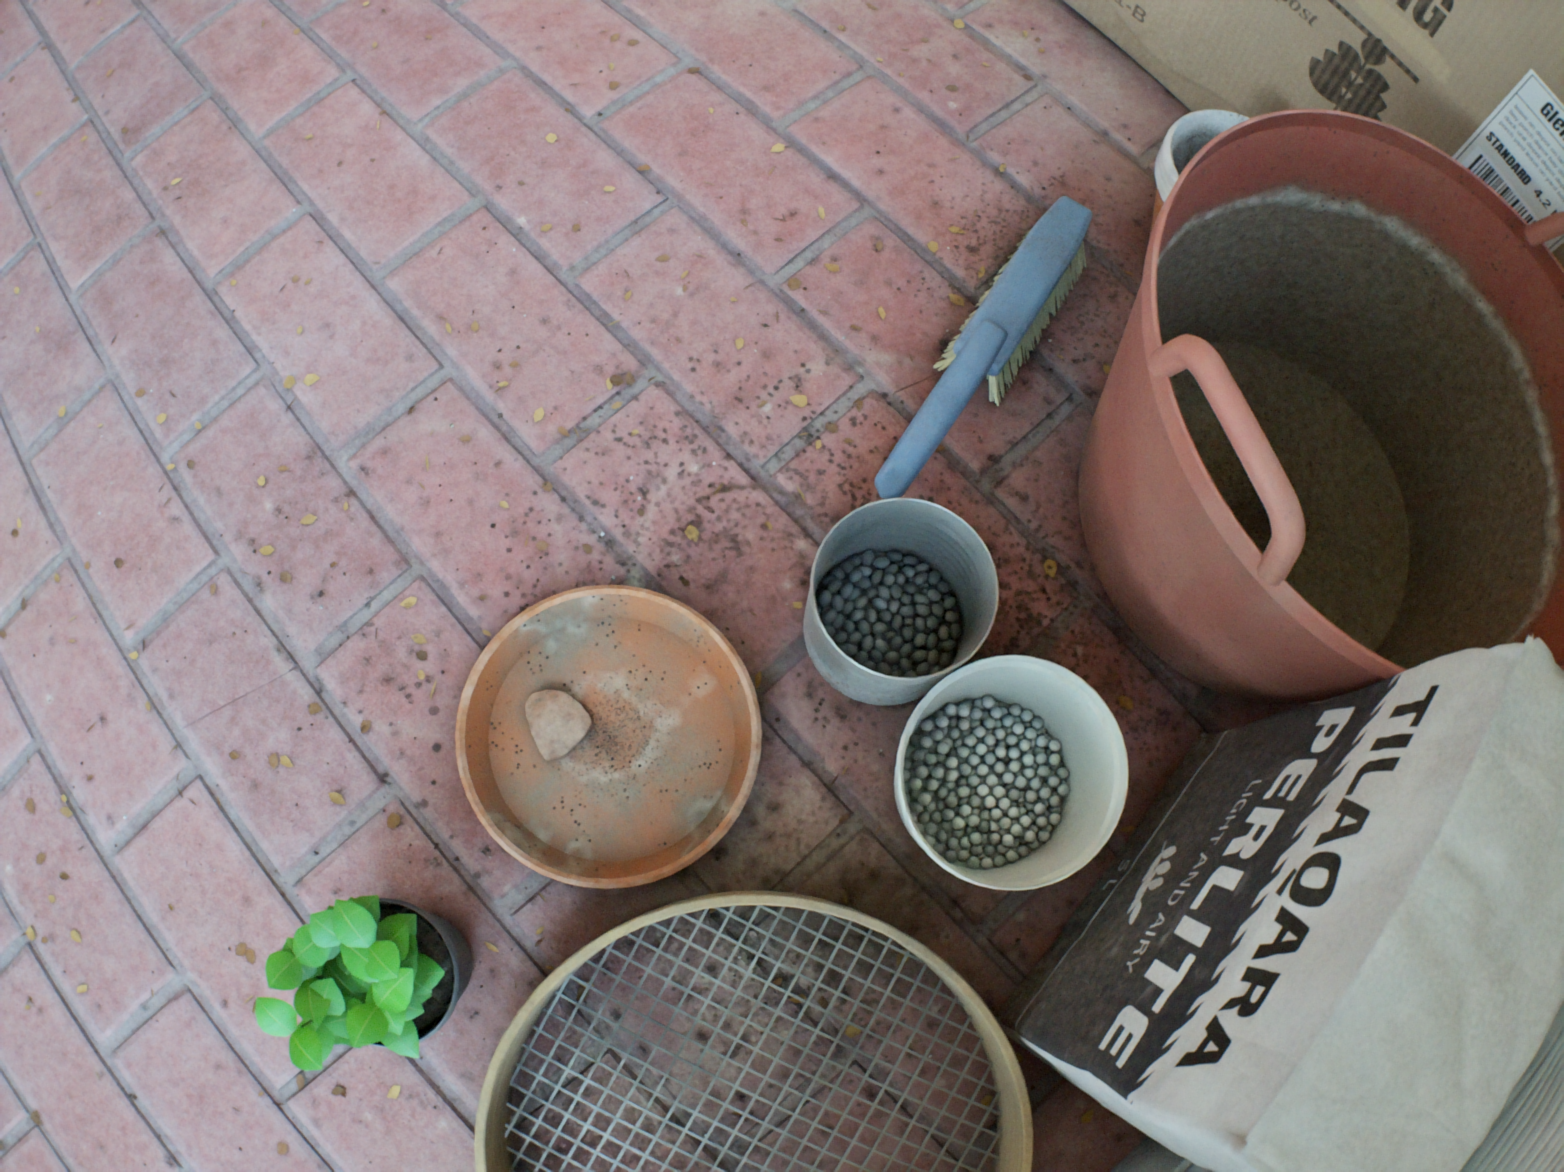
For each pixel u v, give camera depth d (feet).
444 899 2.087
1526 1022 0.919
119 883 2.076
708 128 2.589
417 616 2.243
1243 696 2.129
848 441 2.354
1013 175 2.562
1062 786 2.099
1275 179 1.852
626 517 2.307
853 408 2.377
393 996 1.567
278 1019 1.506
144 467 2.335
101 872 2.074
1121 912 1.798
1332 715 1.549
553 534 2.296
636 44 2.675
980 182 2.554
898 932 1.858
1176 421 1.497
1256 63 2.289
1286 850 1.332
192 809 2.120
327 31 2.717
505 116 2.603
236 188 2.557
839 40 2.685
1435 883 0.979
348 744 2.168
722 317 2.438
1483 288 1.831
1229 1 2.208
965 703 2.166
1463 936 0.959
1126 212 2.541
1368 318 2.155
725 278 2.466
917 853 2.122
